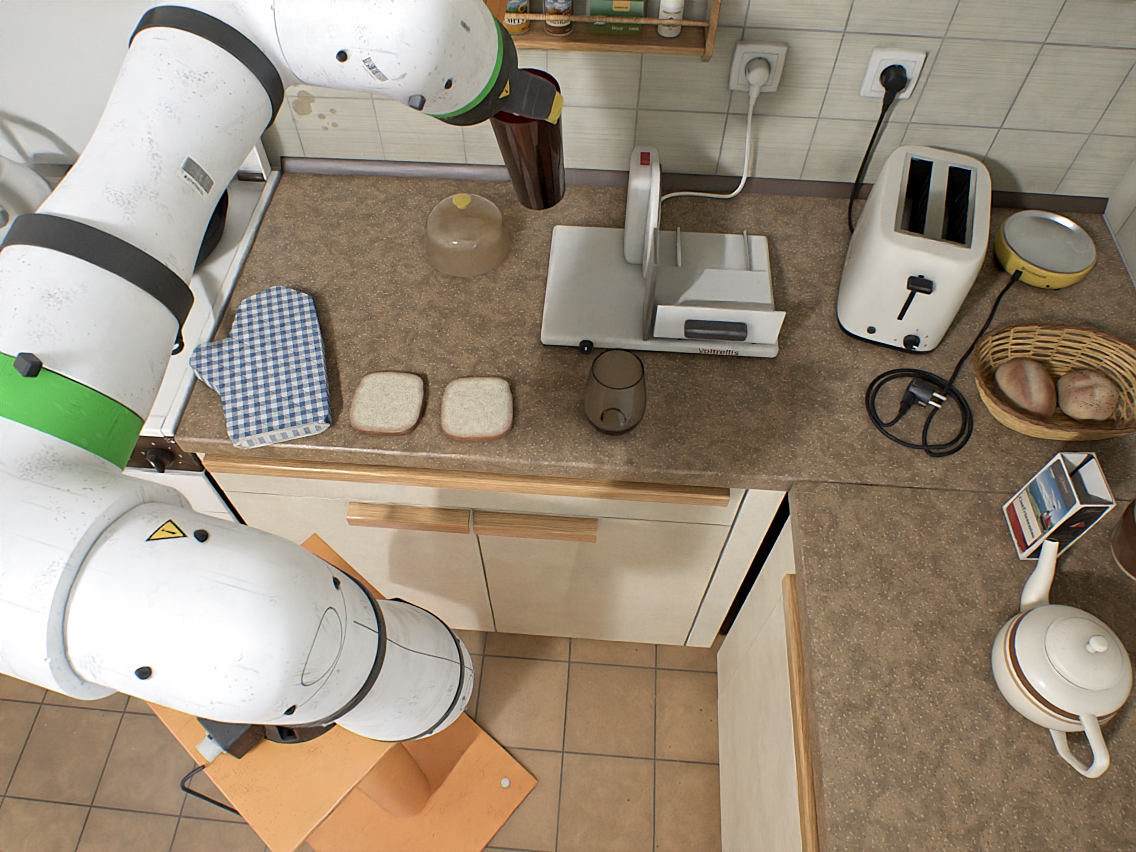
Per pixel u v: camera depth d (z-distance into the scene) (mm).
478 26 591
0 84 1327
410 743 1734
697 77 1268
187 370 1212
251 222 1395
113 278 479
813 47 1209
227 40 538
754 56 1216
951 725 914
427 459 1135
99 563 403
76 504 414
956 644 968
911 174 1212
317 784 932
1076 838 845
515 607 1645
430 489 1250
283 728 954
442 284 1310
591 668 1836
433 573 1530
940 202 1132
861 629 980
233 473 1196
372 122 1387
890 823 858
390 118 1377
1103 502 930
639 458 1120
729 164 1401
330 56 557
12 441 434
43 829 1647
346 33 541
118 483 437
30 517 406
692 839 1634
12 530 402
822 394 1180
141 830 1648
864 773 887
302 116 1387
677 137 1364
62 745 1743
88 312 466
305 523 1391
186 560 404
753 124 1330
